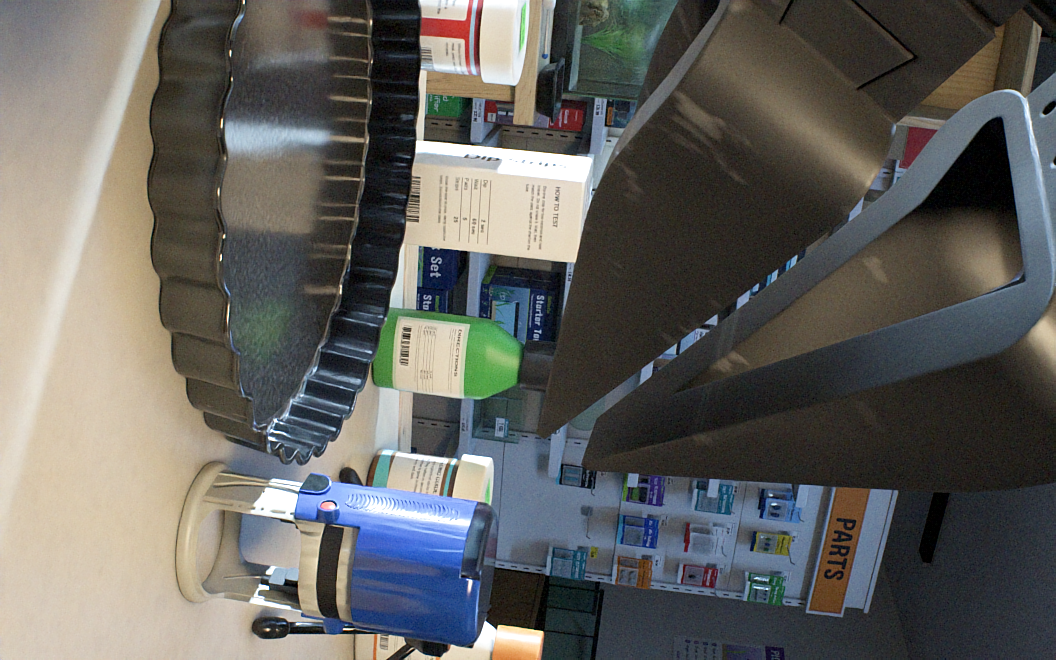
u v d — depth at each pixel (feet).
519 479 14.118
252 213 1.447
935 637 17.648
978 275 0.448
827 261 0.469
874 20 0.302
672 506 13.941
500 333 2.223
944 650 17.046
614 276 0.391
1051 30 0.300
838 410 0.393
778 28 0.309
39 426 0.974
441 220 2.100
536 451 13.938
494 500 14.283
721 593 14.246
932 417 0.369
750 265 0.352
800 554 13.929
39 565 0.996
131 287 1.132
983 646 15.228
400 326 2.216
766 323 0.476
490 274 12.514
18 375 0.929
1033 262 0.346
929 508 19.173
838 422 0.399
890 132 0.315
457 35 1.961
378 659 2.359
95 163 1.021
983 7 0.292
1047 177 0.373
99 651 1.138
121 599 1.184
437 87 5.762
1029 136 0.402
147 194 1.142
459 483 2.286
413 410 13.983
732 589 14.257
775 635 19.535
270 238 1.530
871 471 0.412
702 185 0.331
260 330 1.535
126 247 1.109
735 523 13.901
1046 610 13.095
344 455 2.110
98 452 1.098
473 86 5.733
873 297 0.461
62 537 1.037
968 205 0.441
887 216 0.453
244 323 1.468
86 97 0.986
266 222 1.505
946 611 17.273
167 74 1.123
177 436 1.299
